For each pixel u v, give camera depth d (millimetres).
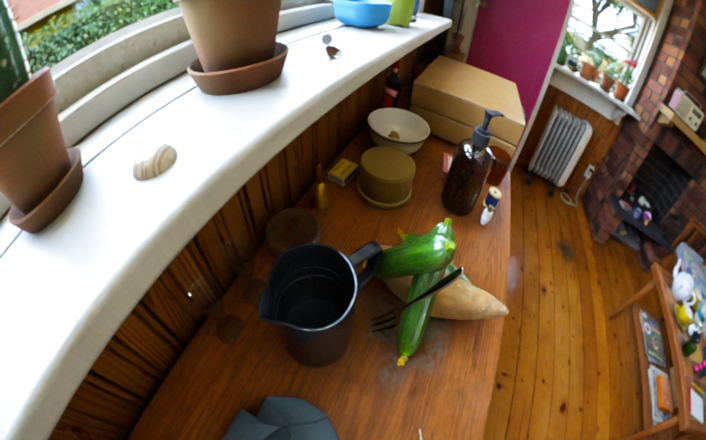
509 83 700
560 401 882
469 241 436
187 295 297
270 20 184
